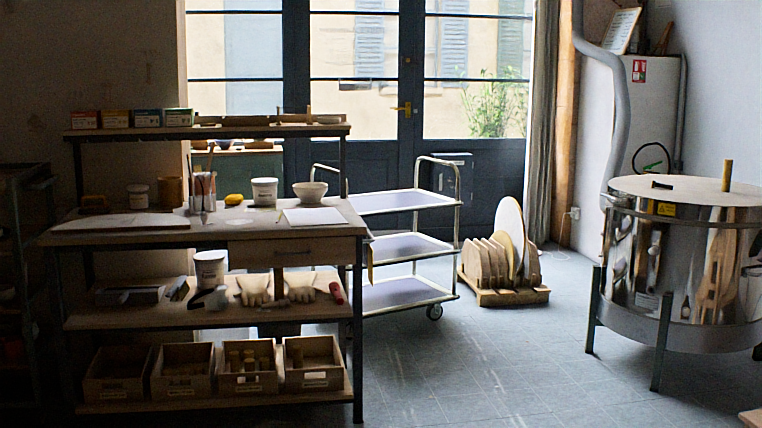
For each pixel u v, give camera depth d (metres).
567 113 4.909
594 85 4.576
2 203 2.636
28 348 2.264
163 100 2.672
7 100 2.552
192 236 2.238
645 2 4.402
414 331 3.435
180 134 2.525
